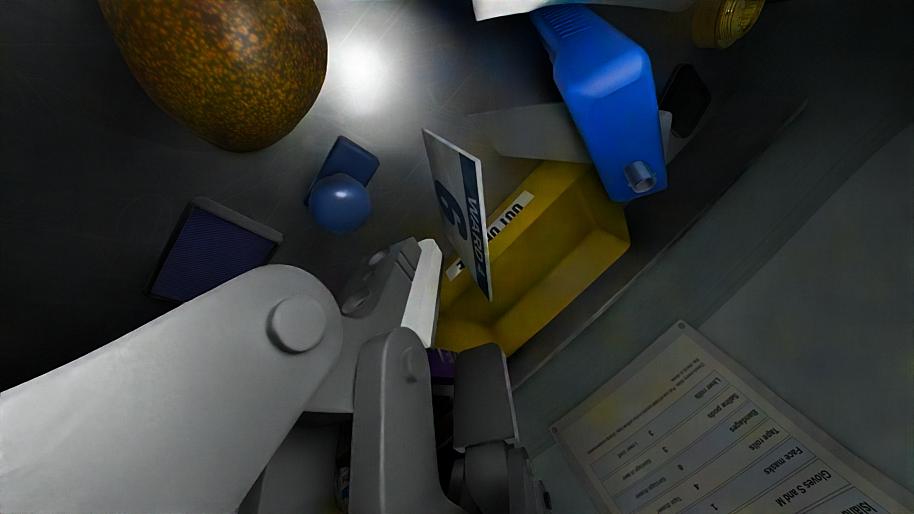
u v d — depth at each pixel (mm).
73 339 142
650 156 109
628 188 131
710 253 287
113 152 106
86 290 131
